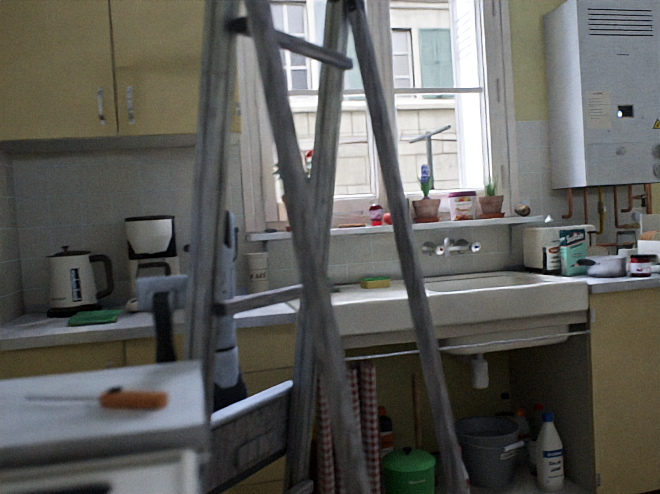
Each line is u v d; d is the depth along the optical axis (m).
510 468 2.272
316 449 2.023
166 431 0.772
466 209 2.451
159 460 0.736
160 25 2.033
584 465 2.183
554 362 2.329
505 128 2.635
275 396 1.606
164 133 2.046
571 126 2.530
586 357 2.132
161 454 0.743
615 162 2.489
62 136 1.978
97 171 2.298
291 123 1.123
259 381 1.866
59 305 2.059
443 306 1.964
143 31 2.022
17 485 0.689
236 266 2.419
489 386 2.664
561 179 2.626
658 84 2.527
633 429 2.153
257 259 2.327
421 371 2.595
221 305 1.235
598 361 2.114
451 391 2.627
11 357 1.715
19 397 0.962
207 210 1.205
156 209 2.348
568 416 2.261
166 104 2.045
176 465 0.724
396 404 2.576
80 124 1.989
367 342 1.955
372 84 1.474
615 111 2.487
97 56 1.994
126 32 2.011
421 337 1.455
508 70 2.624
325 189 1.556
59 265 2.064
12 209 2.188
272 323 1.848
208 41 1.175
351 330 1.902
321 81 1.539
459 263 2.618
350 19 1.492
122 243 2.325
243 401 1.534
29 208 2.252
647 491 2.174
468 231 2.623
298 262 1.111
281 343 1.877
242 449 1.503
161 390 0.956
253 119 2.406
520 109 2.658
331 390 1.094
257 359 1.863
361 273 2.528
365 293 2.181
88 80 1.990
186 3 2.049
